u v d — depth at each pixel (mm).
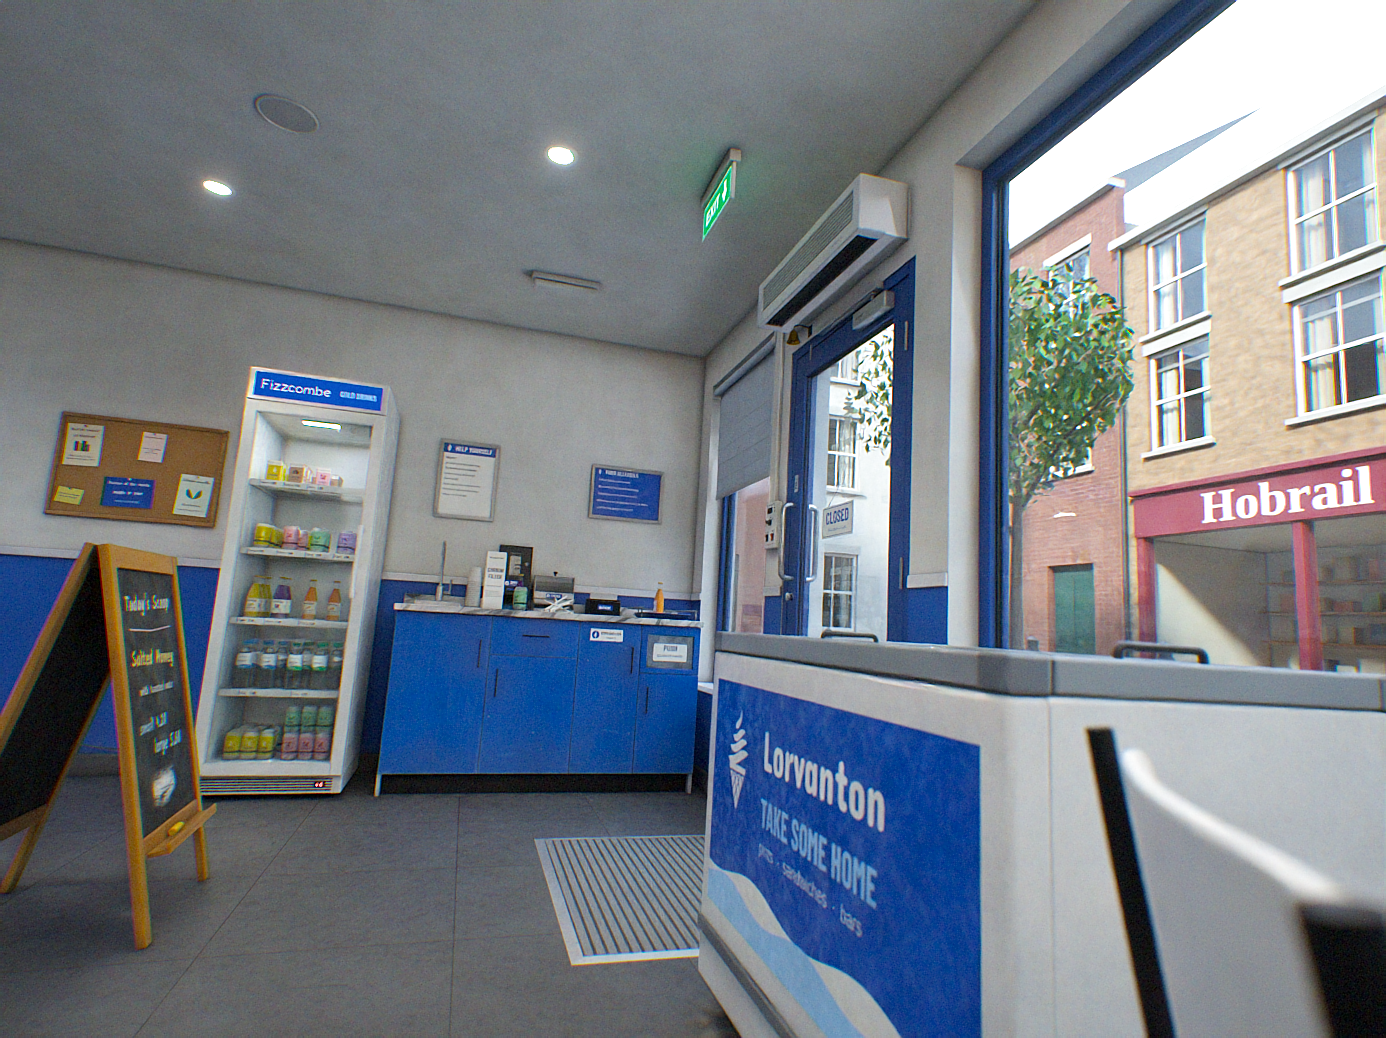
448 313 4392
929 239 2448
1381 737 1025
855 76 2354
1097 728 553
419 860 2659
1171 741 925
